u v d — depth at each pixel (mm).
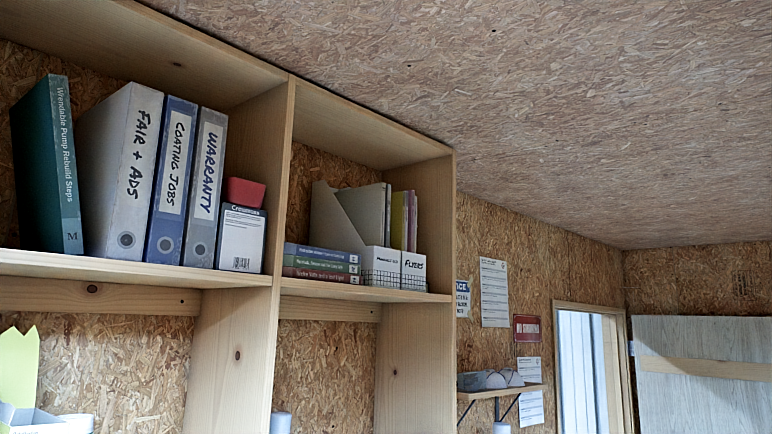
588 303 2847
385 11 888
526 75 1095
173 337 1129
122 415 1037
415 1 858
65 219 773
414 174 1605
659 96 1176
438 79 1124
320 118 1282
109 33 934
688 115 1273
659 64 1038
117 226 811
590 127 1364
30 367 866
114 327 1045
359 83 1155
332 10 890
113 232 806
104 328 1031
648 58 1016
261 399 953
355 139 1420
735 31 922
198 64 1033
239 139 1184
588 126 1357
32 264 715
